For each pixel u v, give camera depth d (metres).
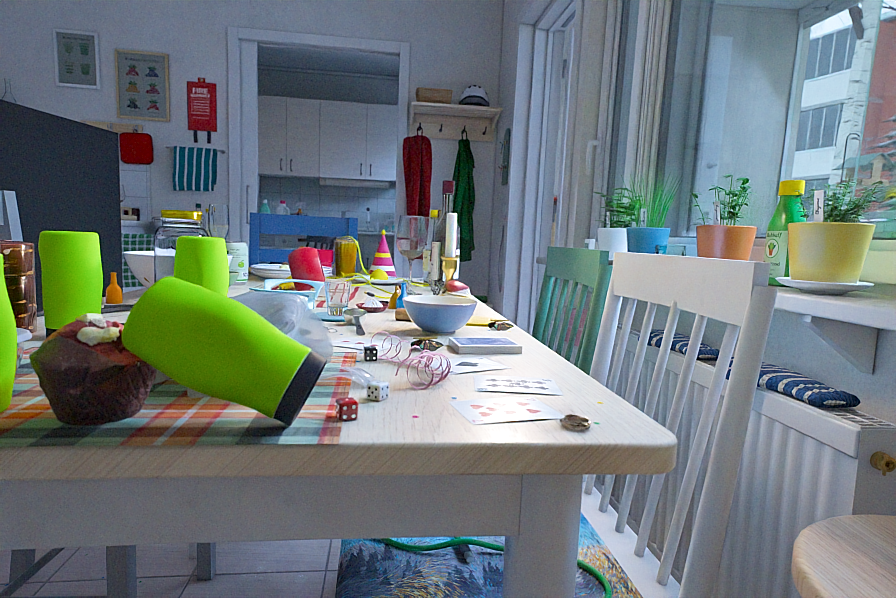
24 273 0.735
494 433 0.441
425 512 0.489
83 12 3.391
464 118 3.682
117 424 0.424
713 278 0.726
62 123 1.995
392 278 1.771
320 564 1.514
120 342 0.430
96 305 0.734
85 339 0.412
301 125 5.402
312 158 5.449
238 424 0.433
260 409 0.415
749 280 0.646
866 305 0.719
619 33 1.998
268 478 0.470
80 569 1.464
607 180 2.055
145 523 0.464
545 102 3.173
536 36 3.137
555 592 0.512
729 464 0.647
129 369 0.419
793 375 0.940
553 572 0.509
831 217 0.870
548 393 0.558
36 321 0.765
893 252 0.885
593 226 2.103
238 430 0.421
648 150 1.706
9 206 1.309
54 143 1.964
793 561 0.504
